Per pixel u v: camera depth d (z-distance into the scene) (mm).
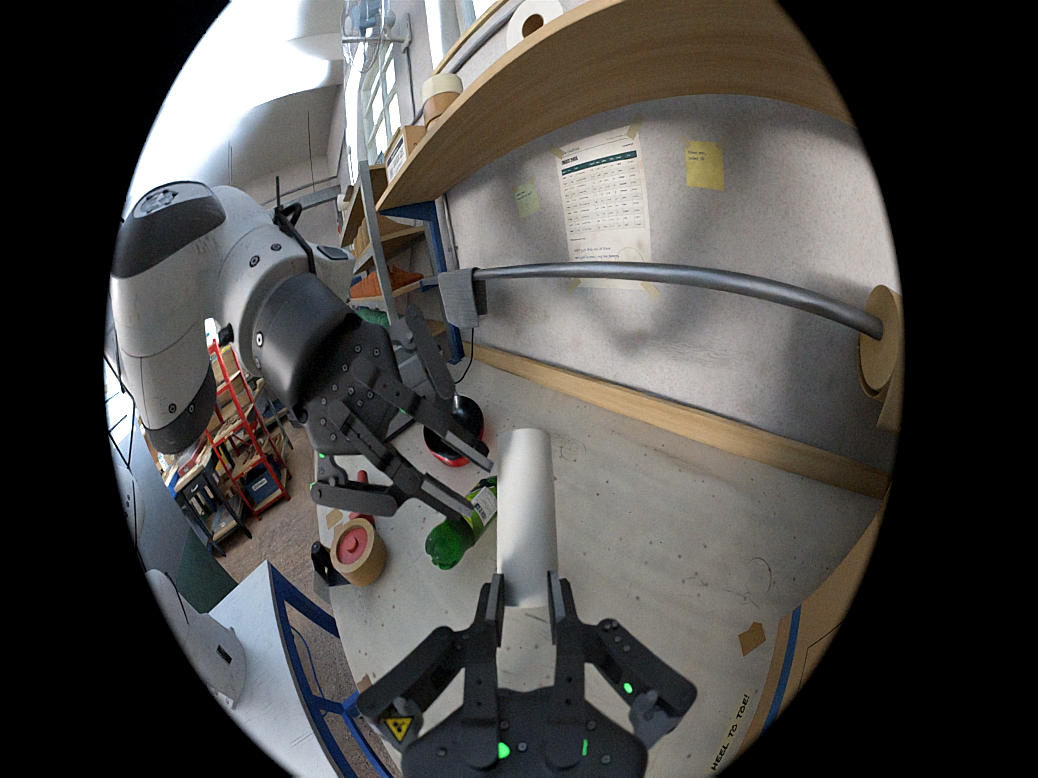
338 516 410
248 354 91
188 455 600
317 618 323
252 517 1207
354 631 210
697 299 351
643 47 128
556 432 547
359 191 820
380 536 373
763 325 252
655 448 425
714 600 157
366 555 289
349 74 1159
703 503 285
